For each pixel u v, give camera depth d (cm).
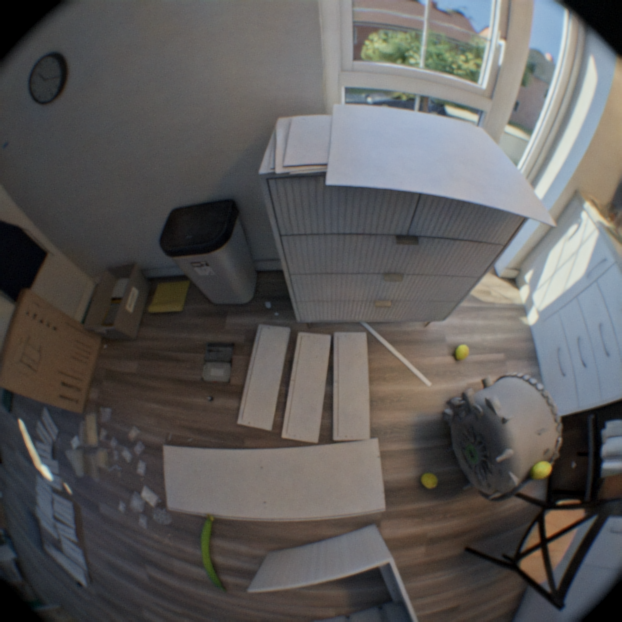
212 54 45.4
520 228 57.4
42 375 91.8
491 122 73.4
